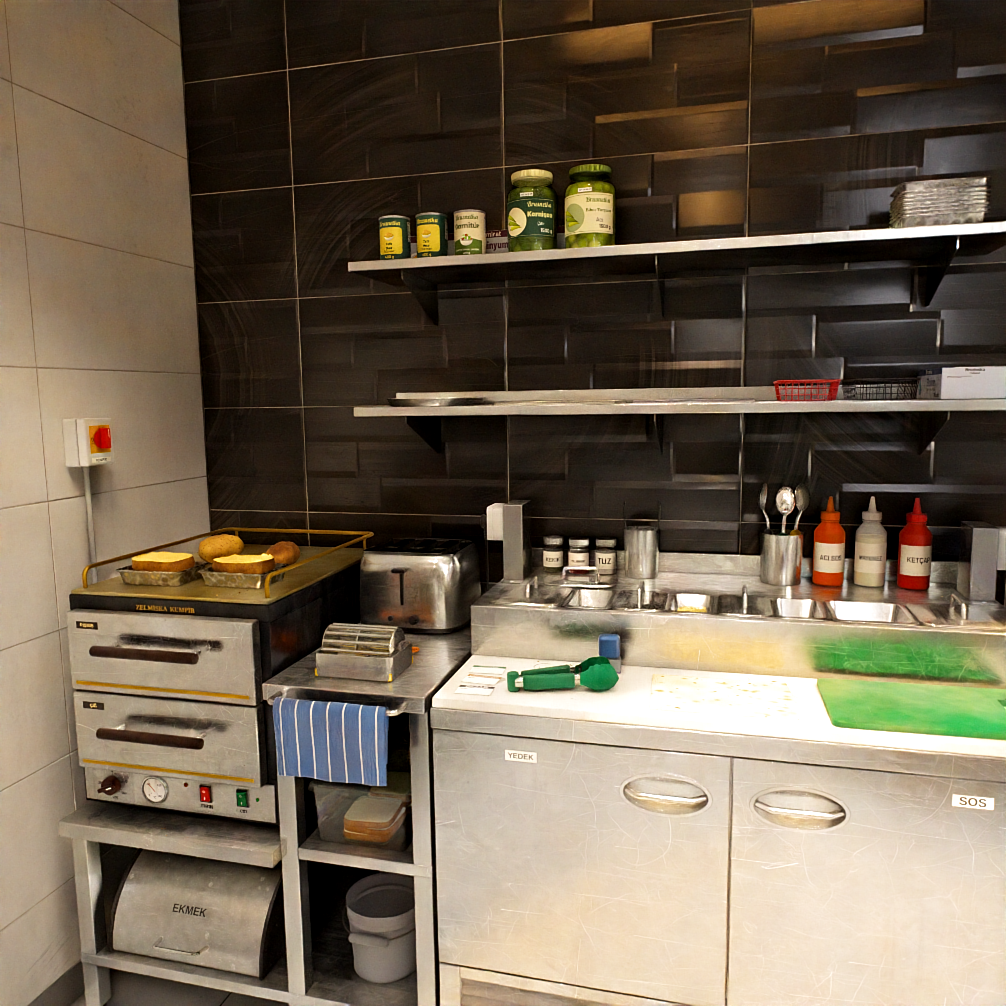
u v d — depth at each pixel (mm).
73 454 1898
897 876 1371
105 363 2031
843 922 1405
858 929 1400
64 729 1925
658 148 2000
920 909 1369
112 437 2059
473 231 1905
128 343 2108
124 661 1759
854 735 1358
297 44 2201
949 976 1370
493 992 1615
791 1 1885
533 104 2061
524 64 2054
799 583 1939
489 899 1575
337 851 1686
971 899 1345
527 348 2144
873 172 1884
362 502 2322
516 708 1507
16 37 1759
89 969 1895
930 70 1830
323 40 2182
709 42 1939
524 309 2133
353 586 2078
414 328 2219
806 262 1907
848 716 1397
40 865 1863
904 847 1363
